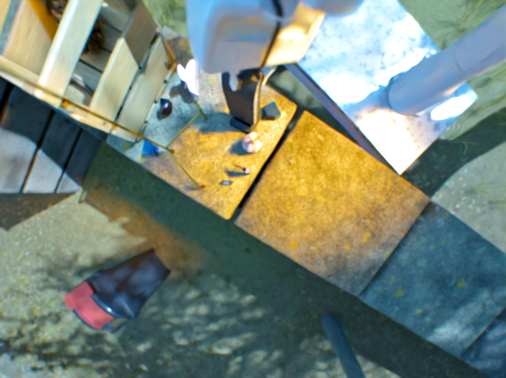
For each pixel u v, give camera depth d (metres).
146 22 0.247
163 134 0.370
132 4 0.224
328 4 0.085
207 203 0.385
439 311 0.398
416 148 0.420
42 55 0.336
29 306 1.276
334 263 0.392
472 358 0.411
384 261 0.387
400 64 0.397
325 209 0.377
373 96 0.409
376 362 1.220
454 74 0.281
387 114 0.413
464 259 0.379
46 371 1.359
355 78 0.406
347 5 0.091
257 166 0.372
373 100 0.411
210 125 0.364
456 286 0.388
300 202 0.377
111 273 0.784
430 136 0.415
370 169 0.363
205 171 0.377
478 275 0.383
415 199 0.367
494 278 0.382
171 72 0.347
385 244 0.382
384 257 0.386
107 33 0.337
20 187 0.816
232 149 0.369
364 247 0.385
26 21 0.294
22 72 0.313
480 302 0.391
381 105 0.411
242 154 0.369
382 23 0.387
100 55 0.344
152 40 0.280
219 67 0.157
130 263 0.919
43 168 0.867
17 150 0.731
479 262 0.379
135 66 0.271
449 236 0.374
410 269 0.387
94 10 0.188
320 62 0.405
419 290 0.393
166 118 0.366
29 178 0.834
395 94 0.389
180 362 1.284
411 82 0.349
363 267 0.391
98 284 0.707
